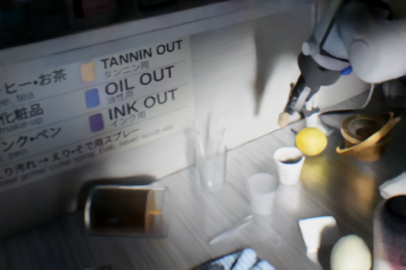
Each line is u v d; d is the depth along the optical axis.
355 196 0.789
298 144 0.905
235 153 0.937
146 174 0.852
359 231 0.705
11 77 0.505
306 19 1.005
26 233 0.715
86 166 0.773
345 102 1.128
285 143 0.966
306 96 0.687
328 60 0.636
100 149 0.780
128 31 0.580
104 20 0.624
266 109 0.998
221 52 0.889
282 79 1.005
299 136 0.906
